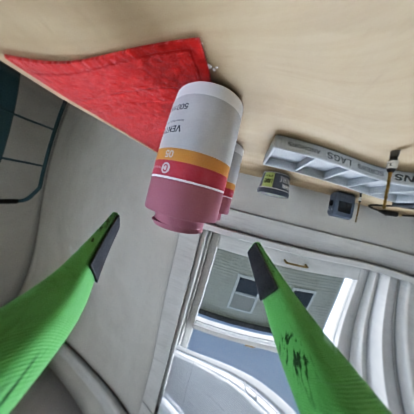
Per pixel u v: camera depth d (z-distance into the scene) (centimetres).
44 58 12.7
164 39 8.6
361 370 45.9
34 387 77.1
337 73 7.8
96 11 7.8
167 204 12.6
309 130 16.5
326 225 51.2
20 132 79.1
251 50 8.4
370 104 9.1
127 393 66.0
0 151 62.4
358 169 17.5
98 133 81.9
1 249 84.5
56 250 88.4
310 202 53.3
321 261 55.6
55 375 79.5
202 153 12.7
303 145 19.4
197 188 12.8
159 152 14.0
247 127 21.1
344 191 36.1
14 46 12.9
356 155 16.9
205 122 12.6
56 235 88.9
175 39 8.5
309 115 13.8
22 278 96.1
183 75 12.5
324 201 52.0
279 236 54.0
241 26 6.8
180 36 8.2
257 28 6.7
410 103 8.6
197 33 7.8
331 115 12.2
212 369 54.2
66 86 15.7
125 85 15.1
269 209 56.8
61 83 15.3
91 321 76.2
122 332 69.5
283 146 20.0
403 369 41.2
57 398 74.6
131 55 10.1
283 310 5.8
